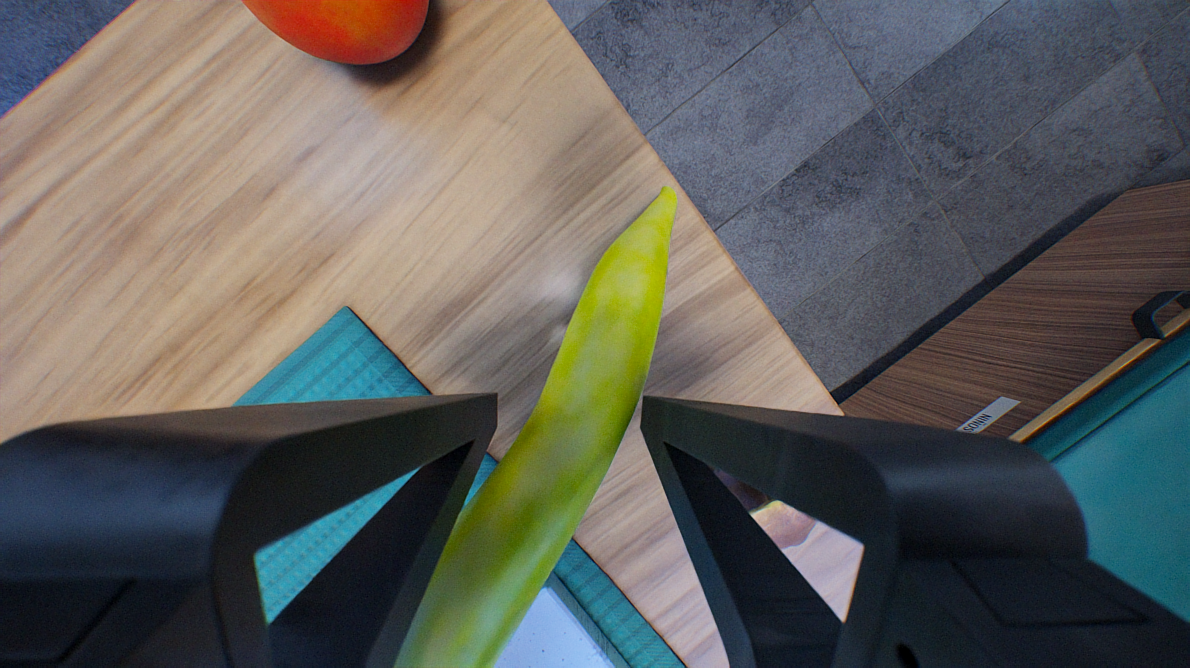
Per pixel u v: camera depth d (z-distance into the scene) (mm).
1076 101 917
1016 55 899
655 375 182
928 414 721
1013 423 606
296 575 184
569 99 167
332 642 53
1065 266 804
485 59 164
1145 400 504
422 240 171
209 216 167
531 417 97
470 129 167
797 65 883
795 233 926
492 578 76
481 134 167
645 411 108
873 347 965
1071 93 914
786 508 144
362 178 167
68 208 164
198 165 164
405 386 175
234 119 163
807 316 950
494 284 174
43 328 169
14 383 171
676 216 174
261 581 184
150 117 161
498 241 172
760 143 899
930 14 882
